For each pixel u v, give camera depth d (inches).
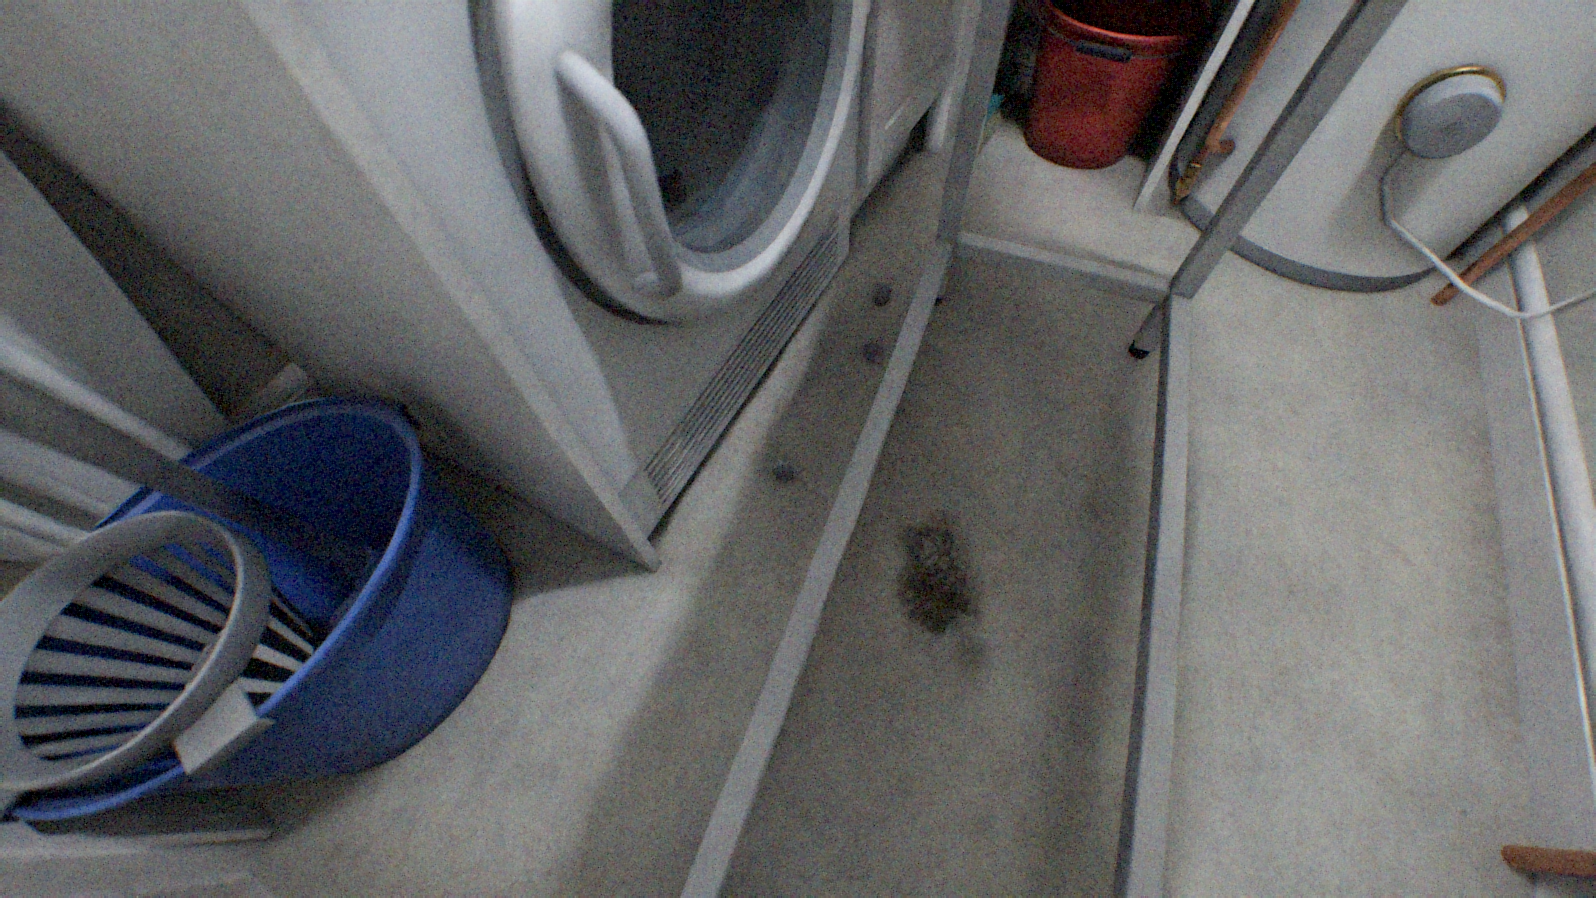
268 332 26.56
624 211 14.83
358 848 22.31
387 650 19.27
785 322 32.96
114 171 17.20
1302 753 23.54
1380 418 32.20
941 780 23.40
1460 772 22.98
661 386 23.34
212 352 27.23
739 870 21.90
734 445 31.86
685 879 21.77
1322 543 28.35
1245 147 35.77
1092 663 25.65
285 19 8.04
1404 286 37.72
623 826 22.70
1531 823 21.93
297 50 8.31
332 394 32.42
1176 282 29.74
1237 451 31.20
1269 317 36.32
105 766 14.01
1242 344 35.16
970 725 24.45
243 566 16.63
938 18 34.09
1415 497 29.57
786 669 20.74
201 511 20.91
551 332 16.61
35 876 15.43
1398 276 36.23
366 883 21.71
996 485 30.36
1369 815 22.30
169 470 15.05
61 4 9.98
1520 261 34.28
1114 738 24.05
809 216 25.54
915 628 26.63
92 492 22.62
